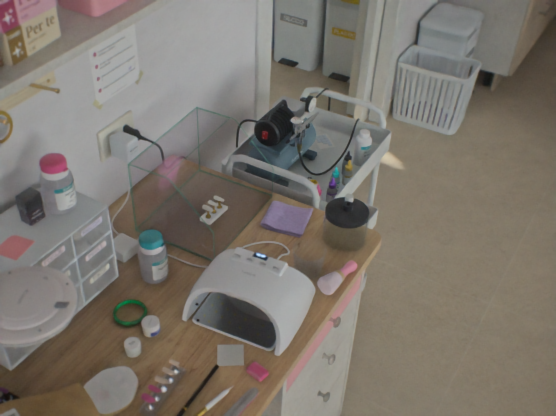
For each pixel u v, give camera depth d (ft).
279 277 4.549
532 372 7.486
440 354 7.652
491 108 11.474
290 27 12.044
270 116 5.789
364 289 8.377
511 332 7.898
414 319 8.028
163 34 5.427
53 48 3.809
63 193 4.385
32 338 3.274
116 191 5.628
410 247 8.942
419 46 10.975
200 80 6.122
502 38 11.300
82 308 4.768
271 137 5.851
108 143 5.266
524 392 7.293
